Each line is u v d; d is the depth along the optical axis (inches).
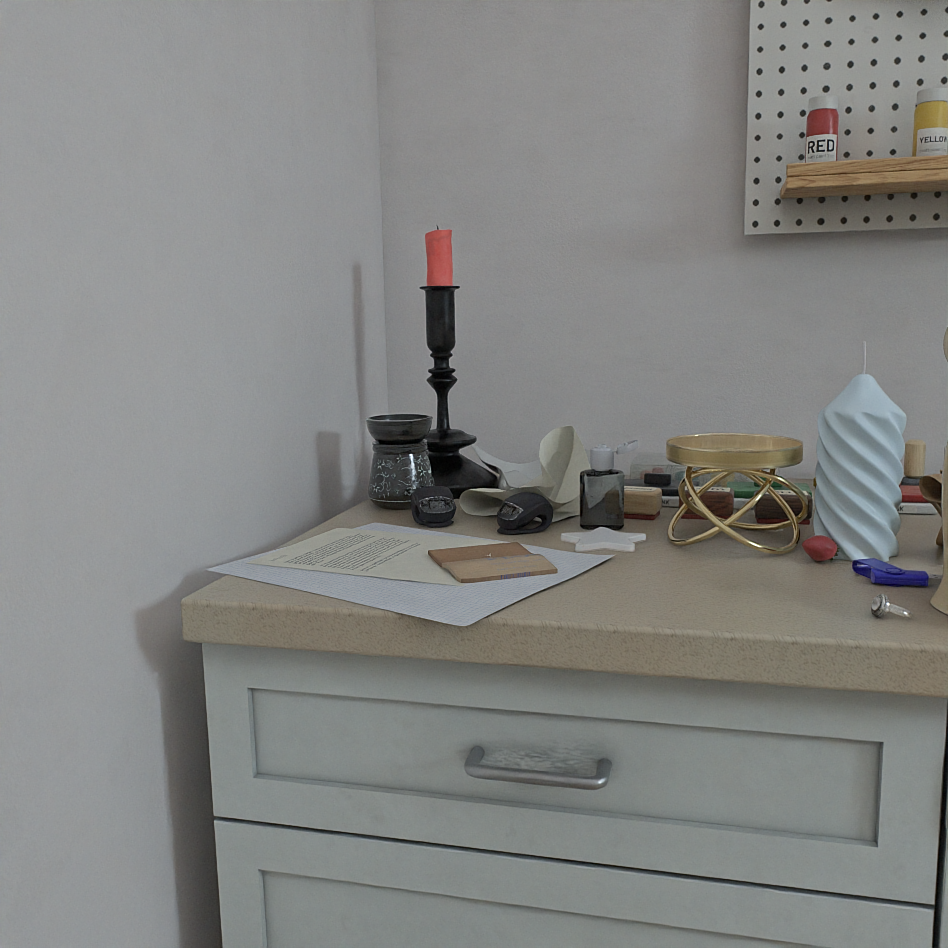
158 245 30.57
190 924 33.37
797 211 44.27
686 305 47.58
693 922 27.18
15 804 24.79
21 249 24.56
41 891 25.83
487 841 28.39
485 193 49.15
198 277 32.96
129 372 29.20
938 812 24.98
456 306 50.49
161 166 30.63
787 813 26.23
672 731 26.66
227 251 34.87
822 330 46.20
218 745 30.19
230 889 30.98
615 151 47.23
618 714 26.73
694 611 26.41
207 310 33.59
